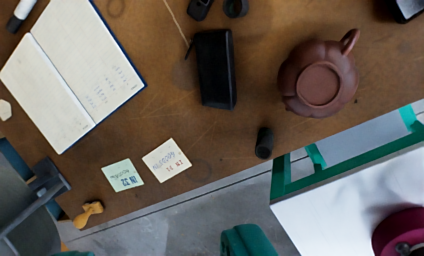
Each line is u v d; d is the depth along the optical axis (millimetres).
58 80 499
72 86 503
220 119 444
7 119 622
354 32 288
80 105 518
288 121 409
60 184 262
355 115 374
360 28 327
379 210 440
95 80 479
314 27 343
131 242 2147
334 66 290
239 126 438
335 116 383
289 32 355
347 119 380
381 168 409
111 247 2276
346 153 949
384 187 420
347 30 333
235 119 435
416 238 392
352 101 367
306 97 316
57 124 552
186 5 382
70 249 2530
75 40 456
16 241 232
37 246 257
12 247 221
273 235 1643
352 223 467
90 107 511
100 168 589
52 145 587
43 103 539
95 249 2377
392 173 406
